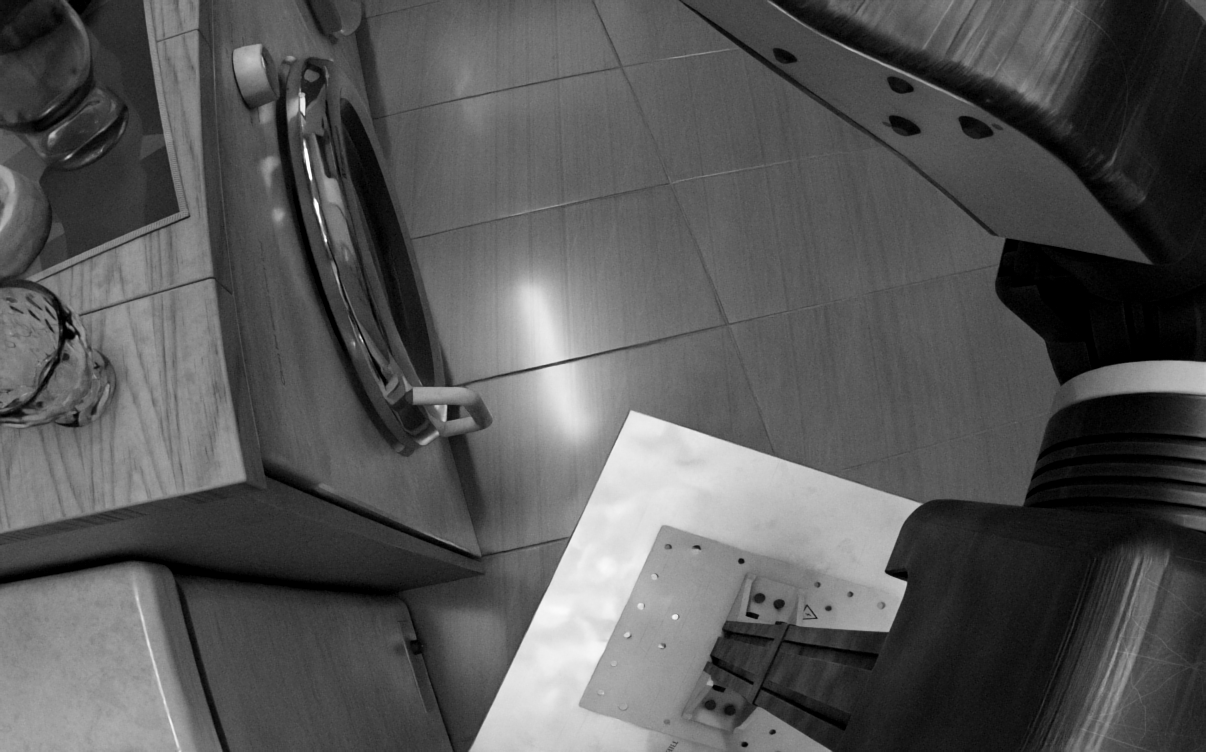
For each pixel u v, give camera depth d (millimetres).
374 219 1125
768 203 1534
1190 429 174
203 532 515
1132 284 188
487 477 1391
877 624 849
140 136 456
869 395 1422
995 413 1409
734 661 684
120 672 495
